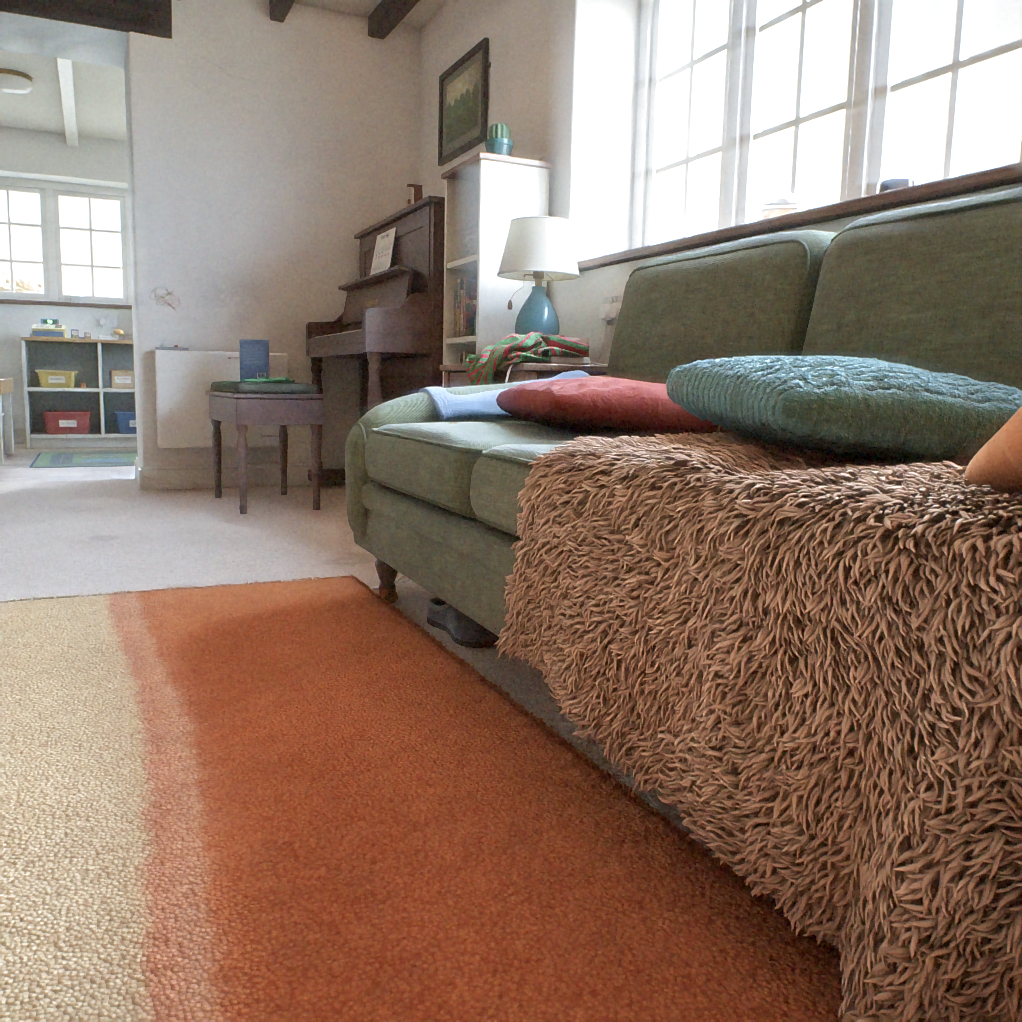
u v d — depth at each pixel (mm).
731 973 769
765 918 852
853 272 1554
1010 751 517
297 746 1226
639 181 3036
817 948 806
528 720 1341
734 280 1853
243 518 3233
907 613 594
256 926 820
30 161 6106
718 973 769
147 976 747
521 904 867
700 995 741
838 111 2256
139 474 3943
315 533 2956
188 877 899
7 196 6276
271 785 1106
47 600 1974
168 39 3738
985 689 532
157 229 3829
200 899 861
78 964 759
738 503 757
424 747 1234
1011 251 1284
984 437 924
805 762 687
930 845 556
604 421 1519
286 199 4046
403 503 1688
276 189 4021
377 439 1777
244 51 3876
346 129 4117
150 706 1359
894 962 583
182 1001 718
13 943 785
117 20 3635
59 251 6463
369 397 3276
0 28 3642
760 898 886
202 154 3864
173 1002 716
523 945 802
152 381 3911
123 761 1164
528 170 3006
